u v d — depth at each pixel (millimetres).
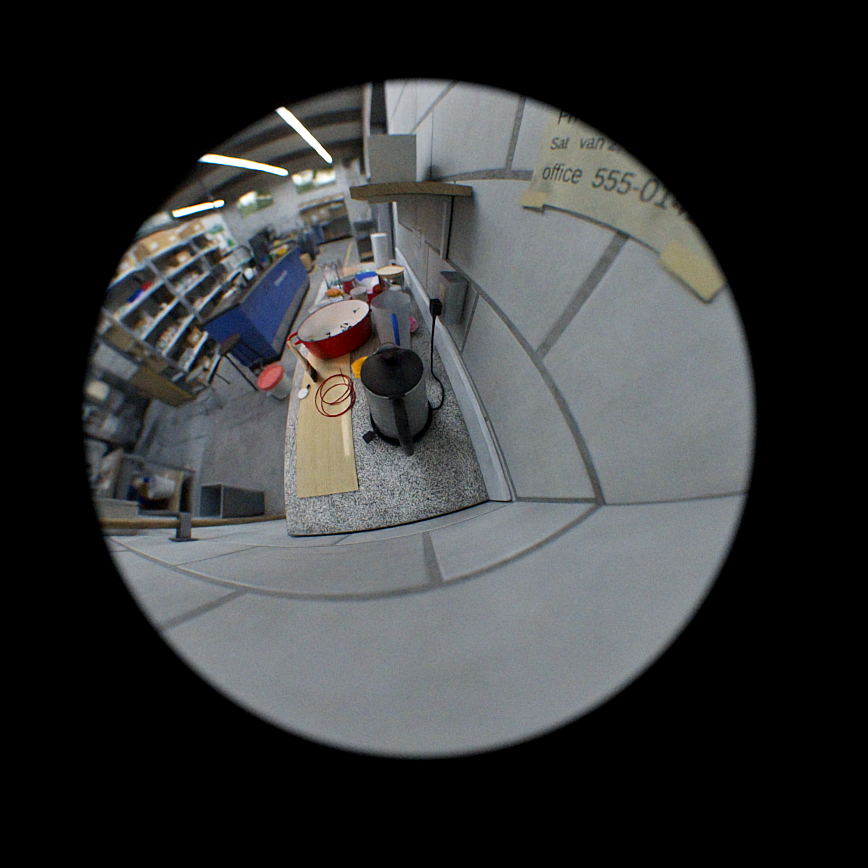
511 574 90
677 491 50
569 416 167
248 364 1639
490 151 88
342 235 4615
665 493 60
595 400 127
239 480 1185
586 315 112
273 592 93
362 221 2414
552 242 109
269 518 523
